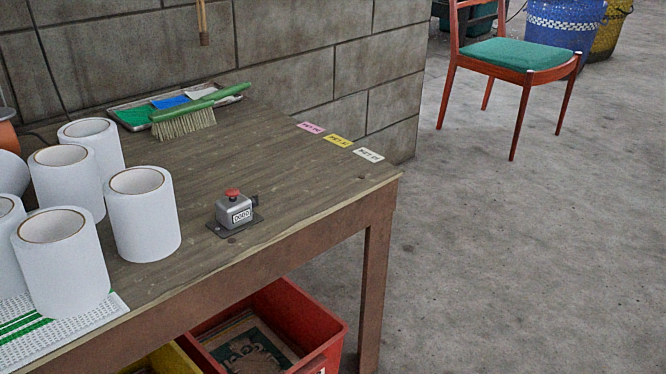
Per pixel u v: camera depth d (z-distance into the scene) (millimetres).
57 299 696
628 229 2033
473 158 2519
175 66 1450
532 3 3409
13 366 645
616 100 3208
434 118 2923
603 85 3436
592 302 1680
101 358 746
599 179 2365
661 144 2688
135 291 768
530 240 1960
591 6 3556
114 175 813
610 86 3421
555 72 2382
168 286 779
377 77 2090
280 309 1501
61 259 669
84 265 697
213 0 1457
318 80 1865
